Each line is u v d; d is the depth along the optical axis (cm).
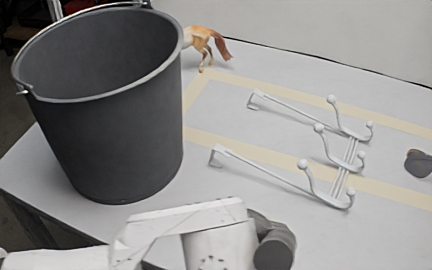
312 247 63.6
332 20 95.4
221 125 85.9
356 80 96.4
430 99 90.6
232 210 33.4
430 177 72.6
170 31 67.7
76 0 226.3
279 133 83.5
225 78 98.1
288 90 93.9
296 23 100.3
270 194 72.1
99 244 70.8
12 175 77.2
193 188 73.8
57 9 79.5
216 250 32.4
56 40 69.5
